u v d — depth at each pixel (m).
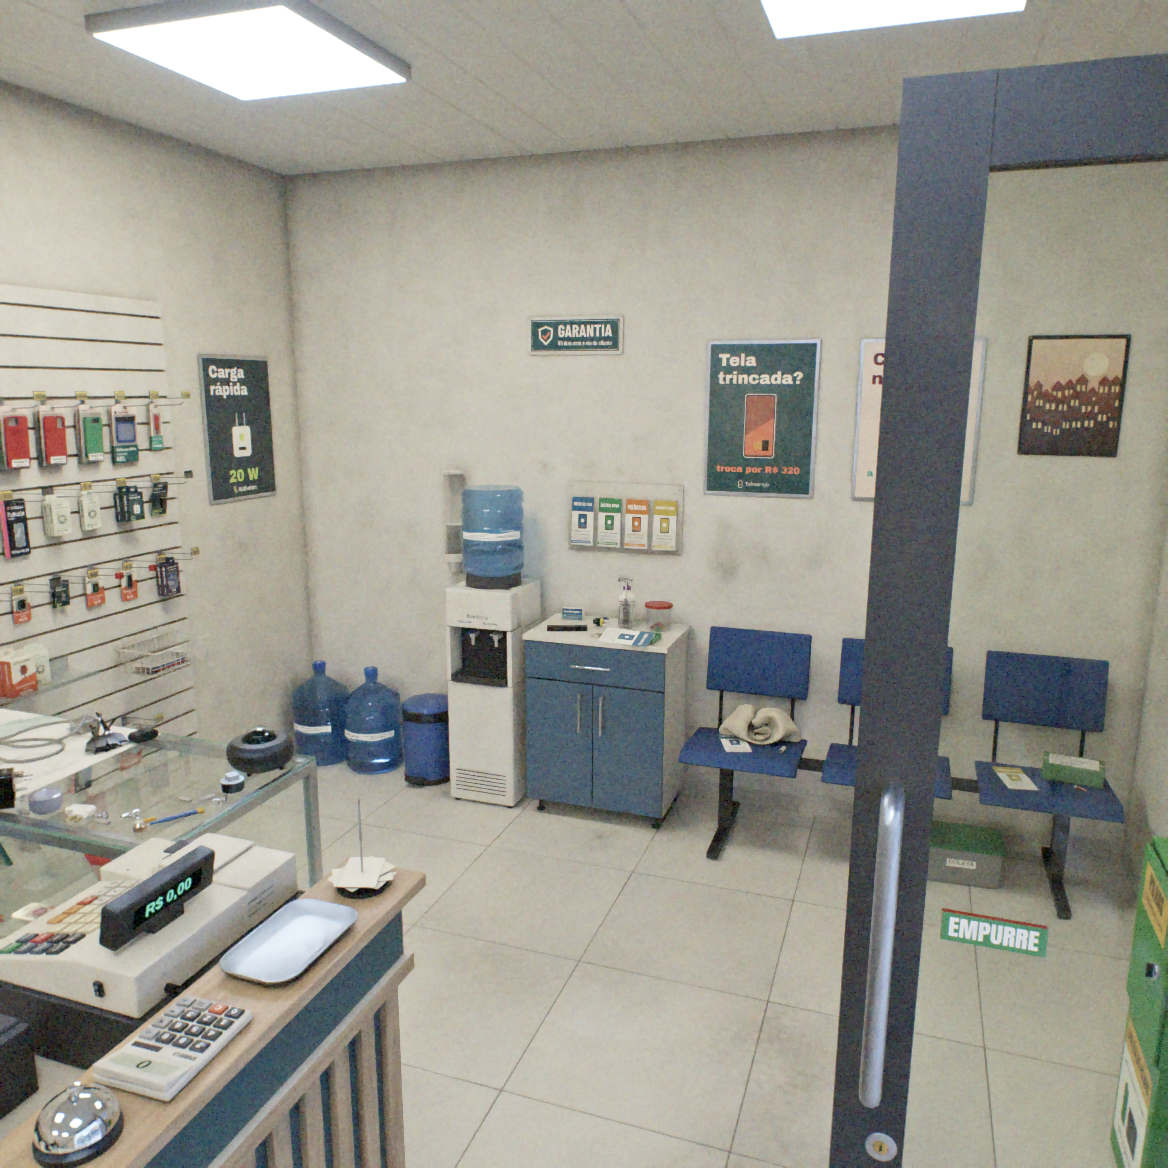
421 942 3.110
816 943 3.115
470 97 3.133
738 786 4.147
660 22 2.484
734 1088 2.467
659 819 4.004
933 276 0.935
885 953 1.021
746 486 3.867
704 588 4.022
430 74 2.904
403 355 4.278
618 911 3.300
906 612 1.007
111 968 1.243
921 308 0.945
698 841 3.812
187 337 3.809
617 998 2.830
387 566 4.526
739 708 3.826
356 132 3.568
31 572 3.189
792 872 3.571
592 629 3.974
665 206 3.765
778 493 3.829
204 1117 1.118
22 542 3.134
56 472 3.254
